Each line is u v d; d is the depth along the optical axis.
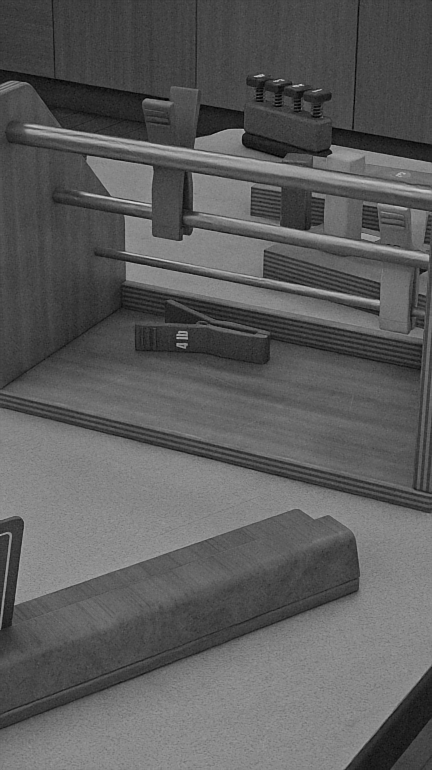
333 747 0.639
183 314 0.983
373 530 0.796
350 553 0.736
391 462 0.837
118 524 0.799
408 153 3.790
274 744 0.640
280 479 0.844
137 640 0.676
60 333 0.963
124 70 4.056
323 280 1.072
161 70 3.994
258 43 3.813
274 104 1.366
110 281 1.008
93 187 0.963
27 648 0.649
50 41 4.149
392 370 0.944
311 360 0.956
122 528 0.796
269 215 1.227
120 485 0.836
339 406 0.899
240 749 0.637
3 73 4.373
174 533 0.792
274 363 0.952
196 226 0.886
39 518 0.804
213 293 1.086
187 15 3.892
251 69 3.851
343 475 0.827
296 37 3.751
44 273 0.932
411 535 0.792
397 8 3.584
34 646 0.651
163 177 0.879
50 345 0.955
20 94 0.869
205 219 0.881
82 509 0.813
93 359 0.955
